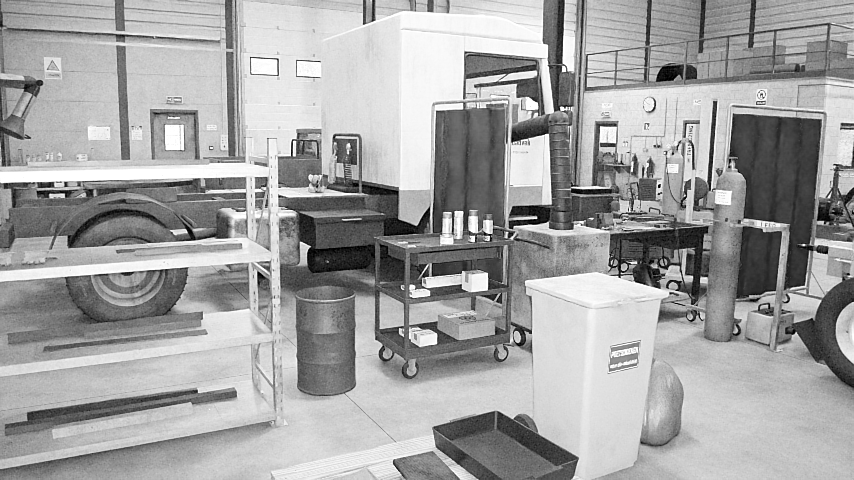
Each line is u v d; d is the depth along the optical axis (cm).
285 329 545.0
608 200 980.6
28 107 733.6
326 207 678.0
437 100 642.1
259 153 1485.1
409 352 429.5
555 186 481.4
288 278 737.3
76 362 307.9
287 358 474.5
